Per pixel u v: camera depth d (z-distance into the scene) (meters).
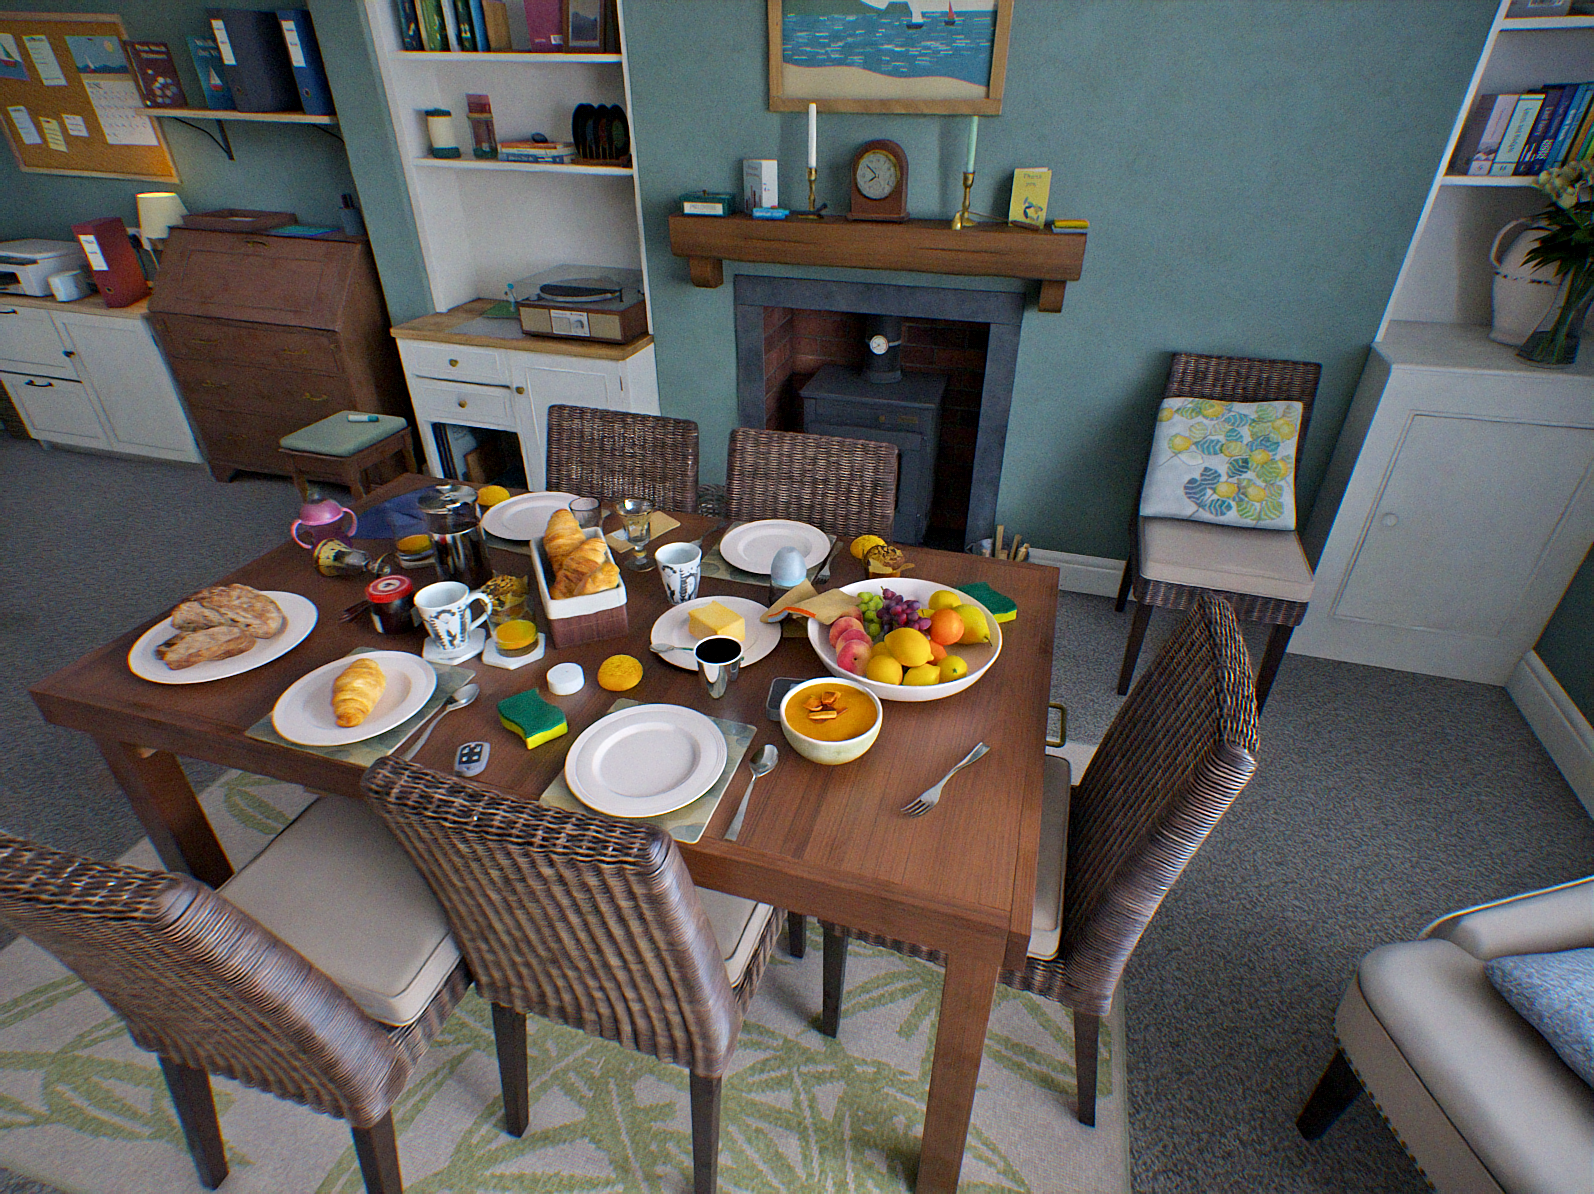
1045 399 2.792
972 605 1.446
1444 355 2.332
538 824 0.959
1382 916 1.920
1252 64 2.217
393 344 3.531
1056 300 2.515
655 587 1.669
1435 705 2.549
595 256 3.313
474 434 3.527
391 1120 1.274
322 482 3.875
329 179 3.495
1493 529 2.416
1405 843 2.099
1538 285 2.285
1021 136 2.442
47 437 4.078
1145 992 1.757
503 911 1.121
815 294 2.827
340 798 1.544
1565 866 2.047
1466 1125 1.129
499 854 0.982
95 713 1.375
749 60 2.550
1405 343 2.433
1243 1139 1.525
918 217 2.628
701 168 2.746
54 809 2.188
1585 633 2.335
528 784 1.211
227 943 0.935
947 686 1.303
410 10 2.855
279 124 3.438
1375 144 2.227
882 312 2.792
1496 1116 1.116
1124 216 2.467
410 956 1.272
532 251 3.381
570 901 1.050
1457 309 2.596
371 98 2.957
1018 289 2.647
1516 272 2.317
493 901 1.110
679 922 1.014
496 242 3.408
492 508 1.911
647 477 2.152
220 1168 1.450
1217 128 2.303
